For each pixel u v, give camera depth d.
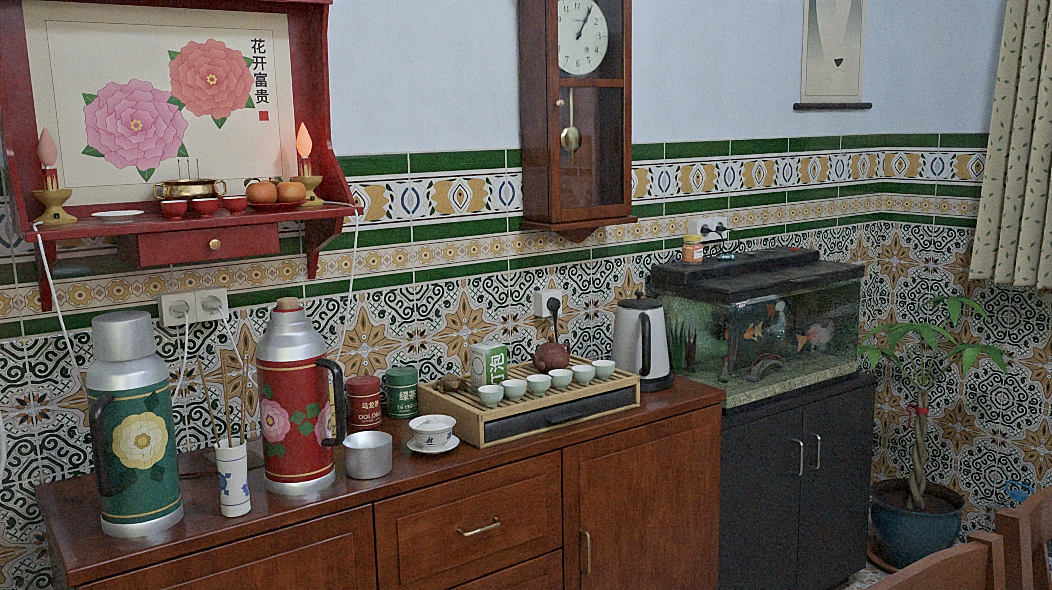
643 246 2.581
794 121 2.908
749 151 2.788
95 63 1.673
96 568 1.404
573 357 2.294
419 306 2.173
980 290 2.982
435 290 2.193
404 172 2.098
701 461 2.209
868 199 3.192
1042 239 2.674
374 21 2.011
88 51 1.663
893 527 2.903
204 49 1.783
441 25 2.111
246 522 1.541
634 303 2.238
